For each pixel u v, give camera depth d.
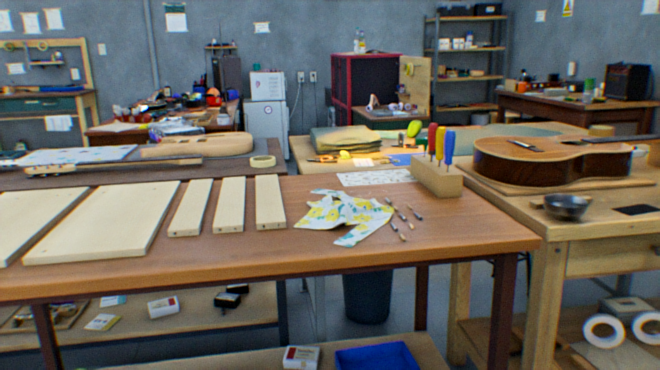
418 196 1.423
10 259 1.051
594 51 4.290
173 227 1.185
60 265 1.034
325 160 1.846
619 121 3.729
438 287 2.572
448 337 1.963
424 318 1.869
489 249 1.091
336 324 2.261
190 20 5.325
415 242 1.100
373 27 5.651
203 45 5.420
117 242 1.103
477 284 2.591
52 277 0.981
